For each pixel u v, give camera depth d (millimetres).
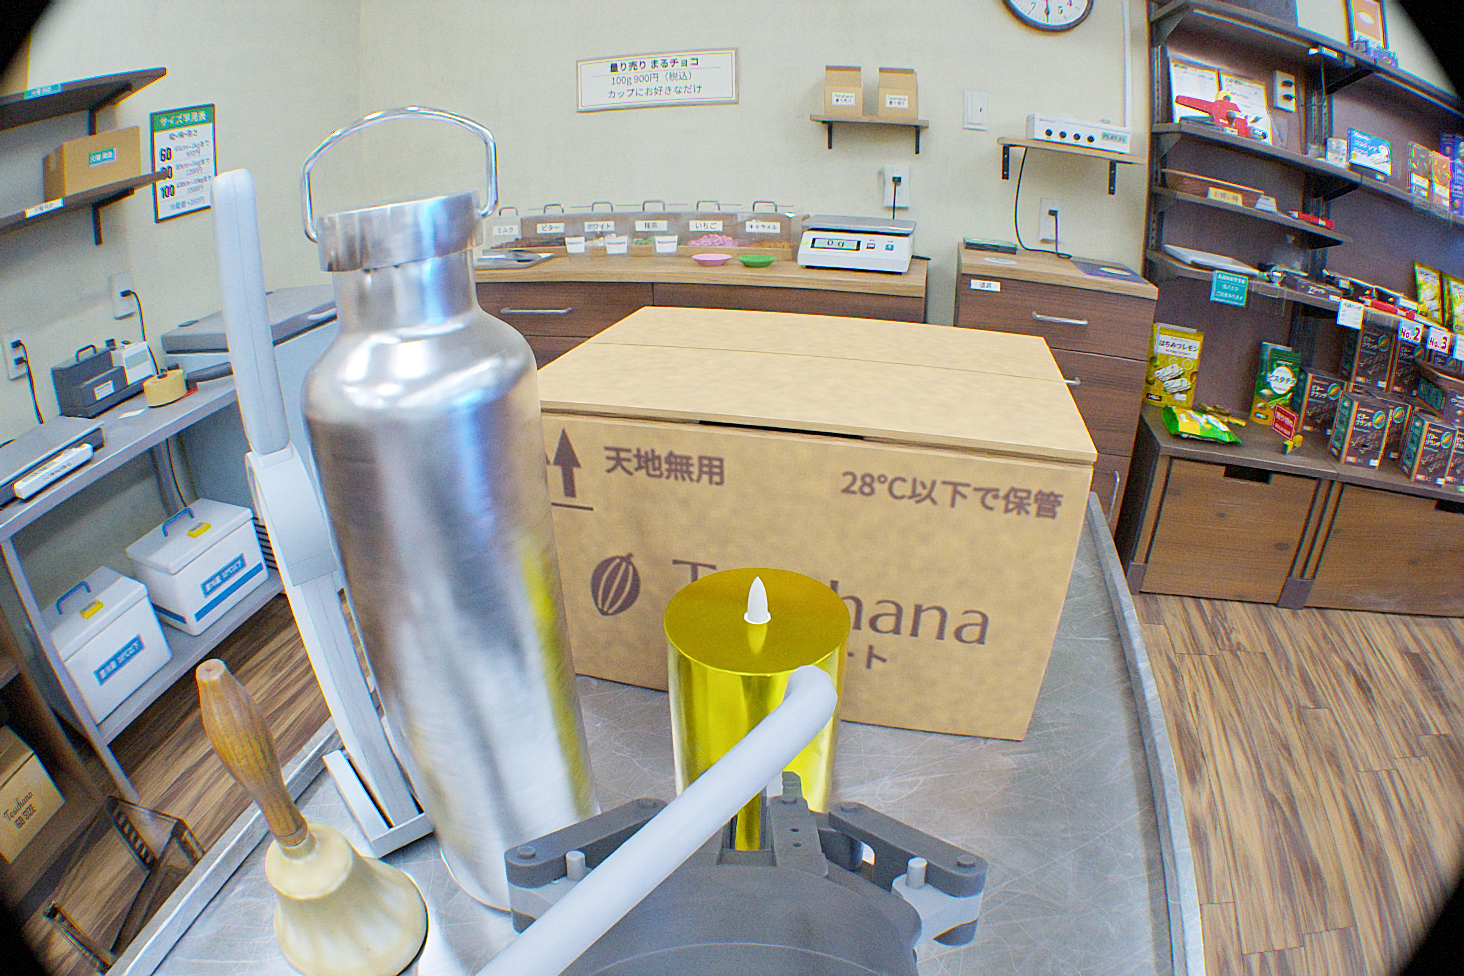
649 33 1979
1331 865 954
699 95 2029
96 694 1113
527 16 2030
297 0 1813
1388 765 1133
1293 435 1711
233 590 1549
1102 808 343
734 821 228
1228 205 1499
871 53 1853
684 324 525
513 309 1945
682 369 427
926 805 361
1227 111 1396
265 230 2020
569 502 408
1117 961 254
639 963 103
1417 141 1331
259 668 1621
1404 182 1418
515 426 221
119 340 1532
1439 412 1441
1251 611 1770
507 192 2323
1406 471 1511
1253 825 1112
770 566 391
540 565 246
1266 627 1694
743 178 2119
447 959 271
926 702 402
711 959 100
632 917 121
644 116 2104
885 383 403
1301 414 1773
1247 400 1926
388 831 318
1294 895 926
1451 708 1218
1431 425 1395
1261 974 800
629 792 375
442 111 195
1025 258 1804
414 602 220
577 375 422
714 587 326
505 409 215
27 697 927
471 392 204
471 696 239
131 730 1339
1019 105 1803
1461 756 1059
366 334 200
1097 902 288
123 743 1293
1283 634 1655
